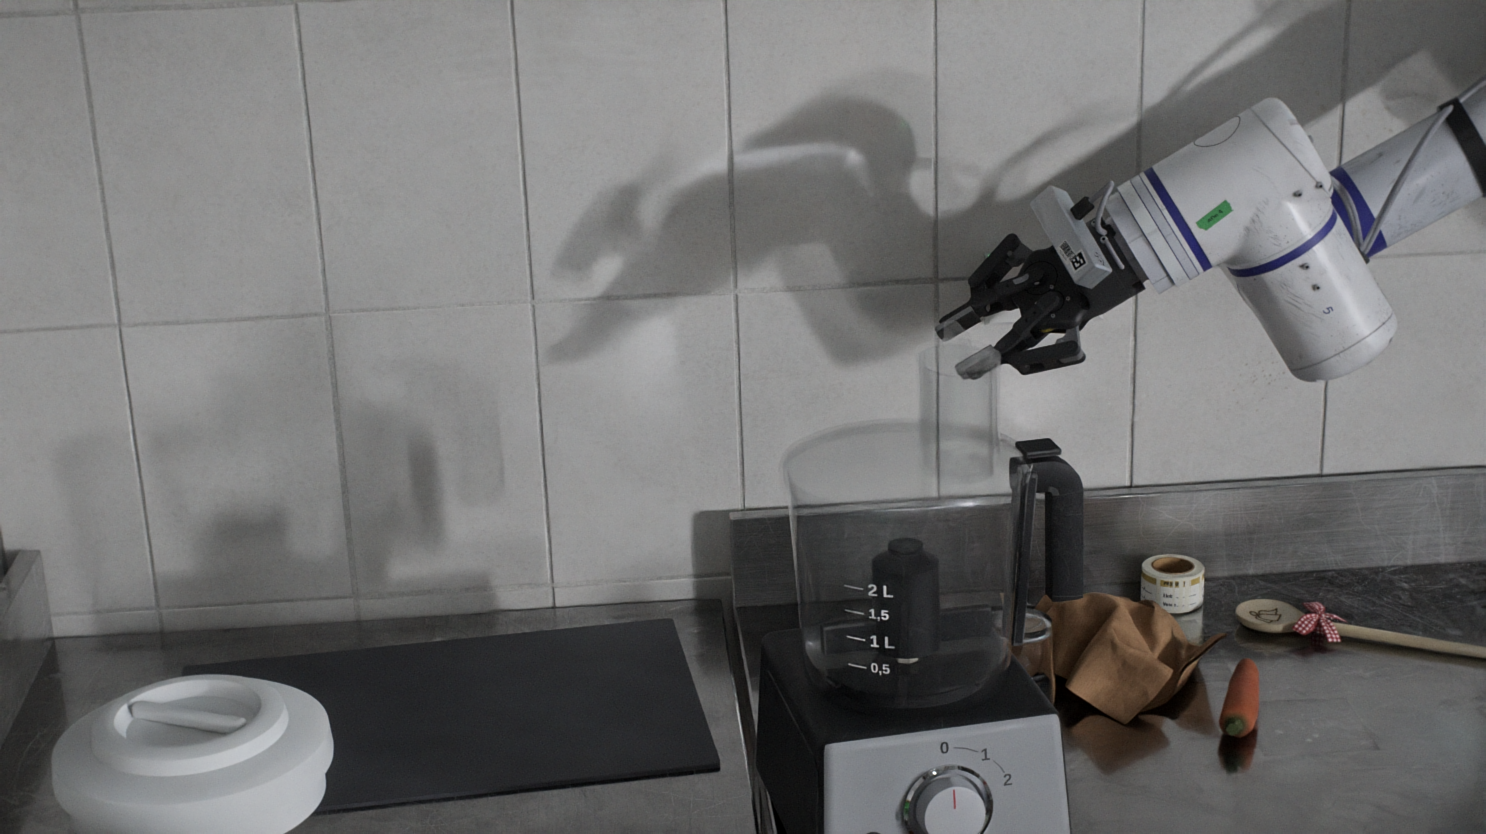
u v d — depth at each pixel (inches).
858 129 86.02
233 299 86.59
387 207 85.78
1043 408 90.57
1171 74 86.16
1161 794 75.71
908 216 87.38
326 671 86.41
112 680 86.69
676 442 89.95
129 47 82.99
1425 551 92.35
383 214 85.86
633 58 84.45
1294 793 75.46
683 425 89.72
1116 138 86.87
